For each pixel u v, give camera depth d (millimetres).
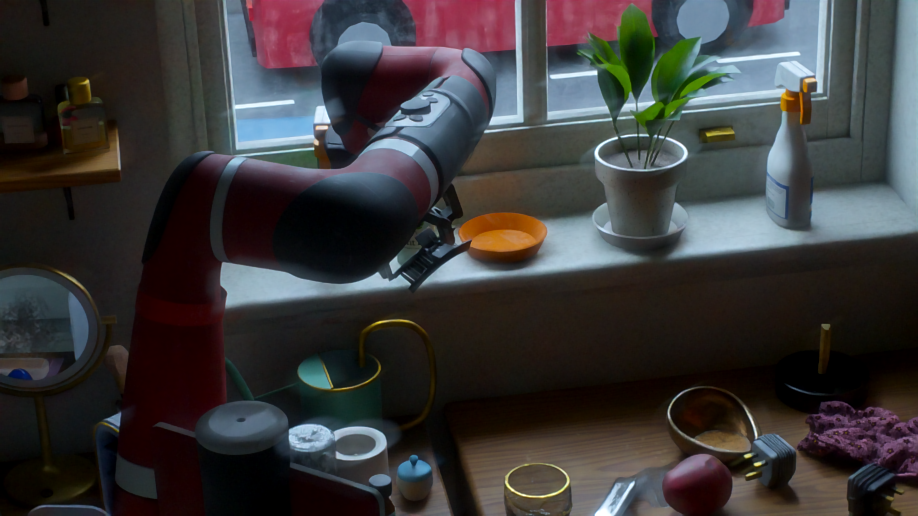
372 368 2651
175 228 1938
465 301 2704
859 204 2829
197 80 2659
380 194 1920
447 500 2562
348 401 2580
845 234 2745
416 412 2786
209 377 1991
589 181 2821
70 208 2560
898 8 2775
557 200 2826
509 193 2808
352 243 1890
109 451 2467
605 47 2688
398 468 2559
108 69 2495
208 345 1986
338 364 2672
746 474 2571
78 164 2398
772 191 2772
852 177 2890
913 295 2840
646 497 2532
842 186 2884
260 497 1782
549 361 2786
